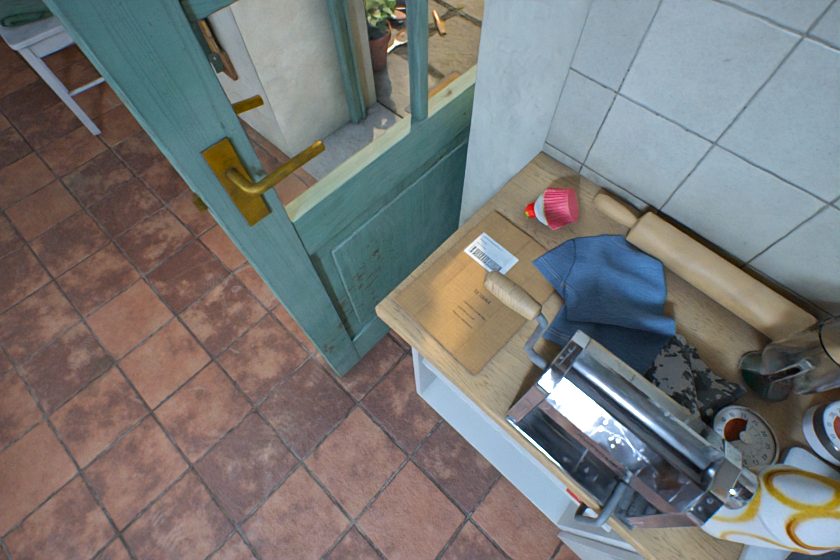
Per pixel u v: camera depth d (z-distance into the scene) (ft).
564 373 1.417
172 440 4.454
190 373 4.783
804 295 1.996
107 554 3.962
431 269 2.138
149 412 4.586
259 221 2.155
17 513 4.119
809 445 1.756
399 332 2.034
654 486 1.311
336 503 4.178
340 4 5.134
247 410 4.592
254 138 6.545
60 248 5.575
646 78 1.833
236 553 3.969
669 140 1.949
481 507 4.155
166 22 1.297
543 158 2.518
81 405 4.612
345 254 3.079
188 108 1.515
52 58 7.466
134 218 5.811
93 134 6.538
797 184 1.696
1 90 7.059
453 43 7.692
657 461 1.304
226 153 1.738
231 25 4.588
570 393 1.408
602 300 1.954
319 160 6.328
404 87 7.112
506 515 4.123
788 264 1.949
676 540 1.594
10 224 5.763
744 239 2.019
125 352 4.901
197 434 4.472
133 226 5.757
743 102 1.635
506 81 2.438
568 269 2.131
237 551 3.977
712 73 1.643
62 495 4.195
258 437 4.459
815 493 1.166
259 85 5.206
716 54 1.591
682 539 1.596
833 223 1.700
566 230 2.270
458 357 1.919
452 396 4.289
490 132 2.827
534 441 1.735
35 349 4.913
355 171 2.551
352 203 2.708
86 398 4.648
